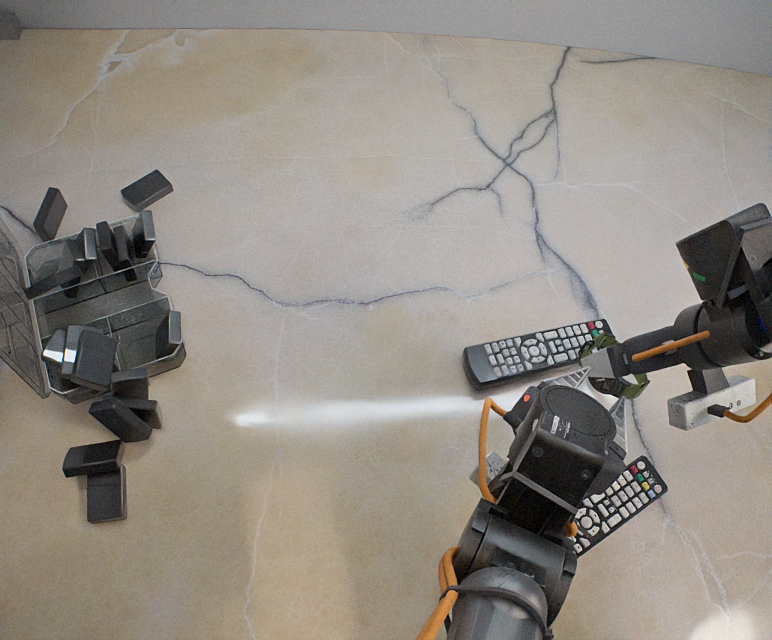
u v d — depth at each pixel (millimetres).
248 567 595
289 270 733
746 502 738
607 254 843
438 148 858
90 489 577
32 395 610
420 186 824
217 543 597
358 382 696
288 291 722
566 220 852
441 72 926
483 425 507
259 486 628
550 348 742
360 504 643
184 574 579
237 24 877
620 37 1013
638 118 977
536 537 395
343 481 649
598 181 896
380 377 703
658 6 960
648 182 919
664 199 911
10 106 747
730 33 1024
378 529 637
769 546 721
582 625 641
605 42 1020
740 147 1007
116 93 789
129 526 584
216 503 612
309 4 871
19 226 682
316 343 704
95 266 648
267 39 886
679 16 983
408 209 804
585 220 860
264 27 892
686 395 560
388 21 924
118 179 735
